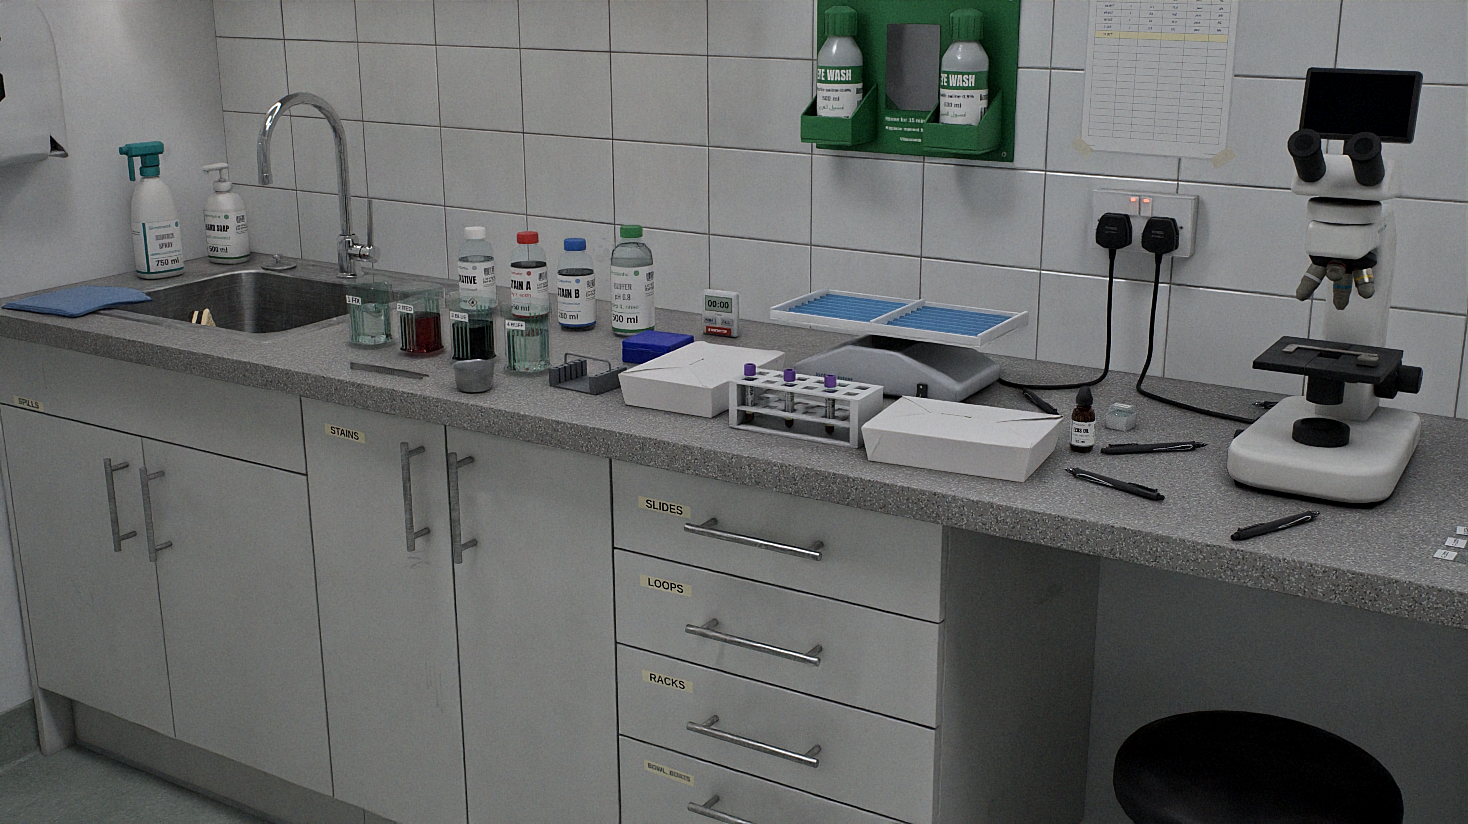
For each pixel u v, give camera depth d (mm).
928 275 2509
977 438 1900
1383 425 1934
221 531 2648
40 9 2778
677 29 2648
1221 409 2180
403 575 2436
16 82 2745
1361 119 1785
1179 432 2078
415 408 2280
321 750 2646
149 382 2655
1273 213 2204
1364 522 1753
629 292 2554
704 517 2098
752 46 2580
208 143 3264
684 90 2669
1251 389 2277
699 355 2273
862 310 2331
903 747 2017
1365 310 1919
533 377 2354
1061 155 2347
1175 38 2217
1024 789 2311
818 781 2103
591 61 2756
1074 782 2518
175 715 2844
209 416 2593
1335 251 1782
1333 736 2010
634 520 2164
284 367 2415
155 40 3119
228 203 3164
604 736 2291
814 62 2527
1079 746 2513
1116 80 2275
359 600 2505
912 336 2183
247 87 3225
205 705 2789
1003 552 2096
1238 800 1857
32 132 2785
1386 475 1785
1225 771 1921
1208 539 1705
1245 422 2117
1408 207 2109
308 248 3242
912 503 1877
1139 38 2243
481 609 2363
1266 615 2348
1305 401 2037
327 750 2637
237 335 2598
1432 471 1921
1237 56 2179
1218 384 2303
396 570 2442
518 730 2383
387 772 2569
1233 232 2240
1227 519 1764
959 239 2466
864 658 2016
